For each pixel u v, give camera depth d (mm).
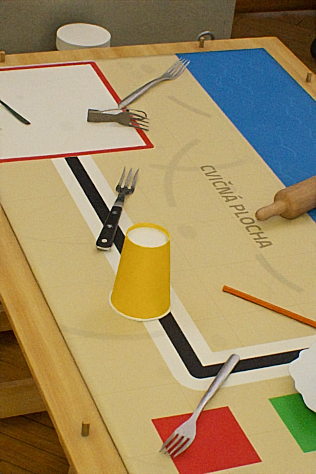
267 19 3911
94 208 1597
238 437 1251
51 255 1494
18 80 1888
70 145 1733
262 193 1673
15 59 1958
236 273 1504
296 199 1599
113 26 2185
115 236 1546
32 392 1995
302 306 1459
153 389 1302
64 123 1786
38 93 1859
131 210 1602
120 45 2214
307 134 1832
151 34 2224
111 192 1635
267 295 1471
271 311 1444
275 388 1325
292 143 1804
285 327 1420
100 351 1347
